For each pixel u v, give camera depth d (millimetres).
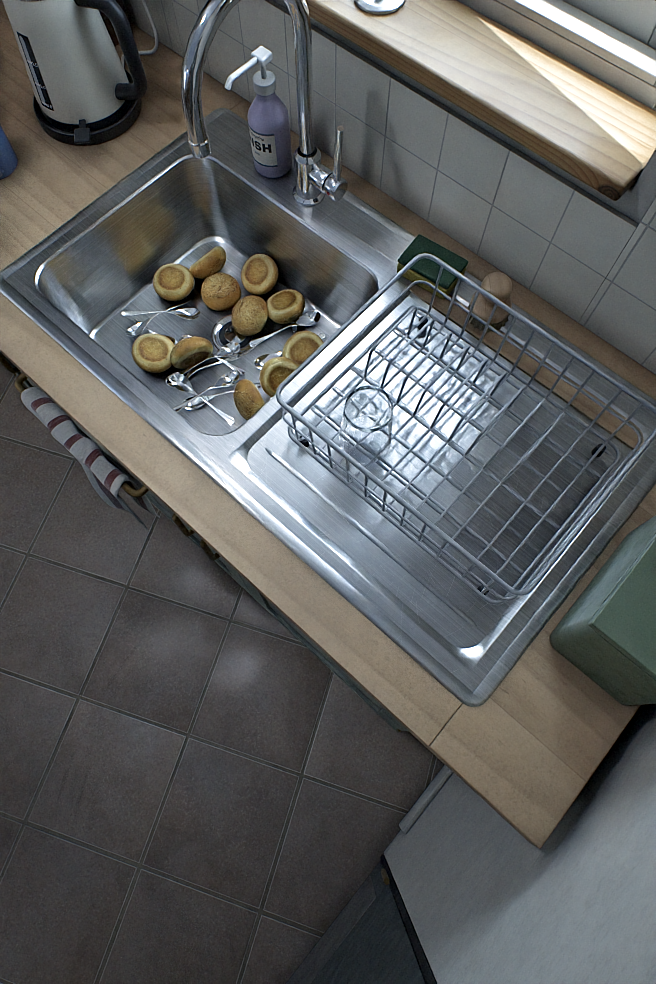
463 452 840
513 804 709
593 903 578
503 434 874
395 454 864
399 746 1566
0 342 927
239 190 1060
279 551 813
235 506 835
